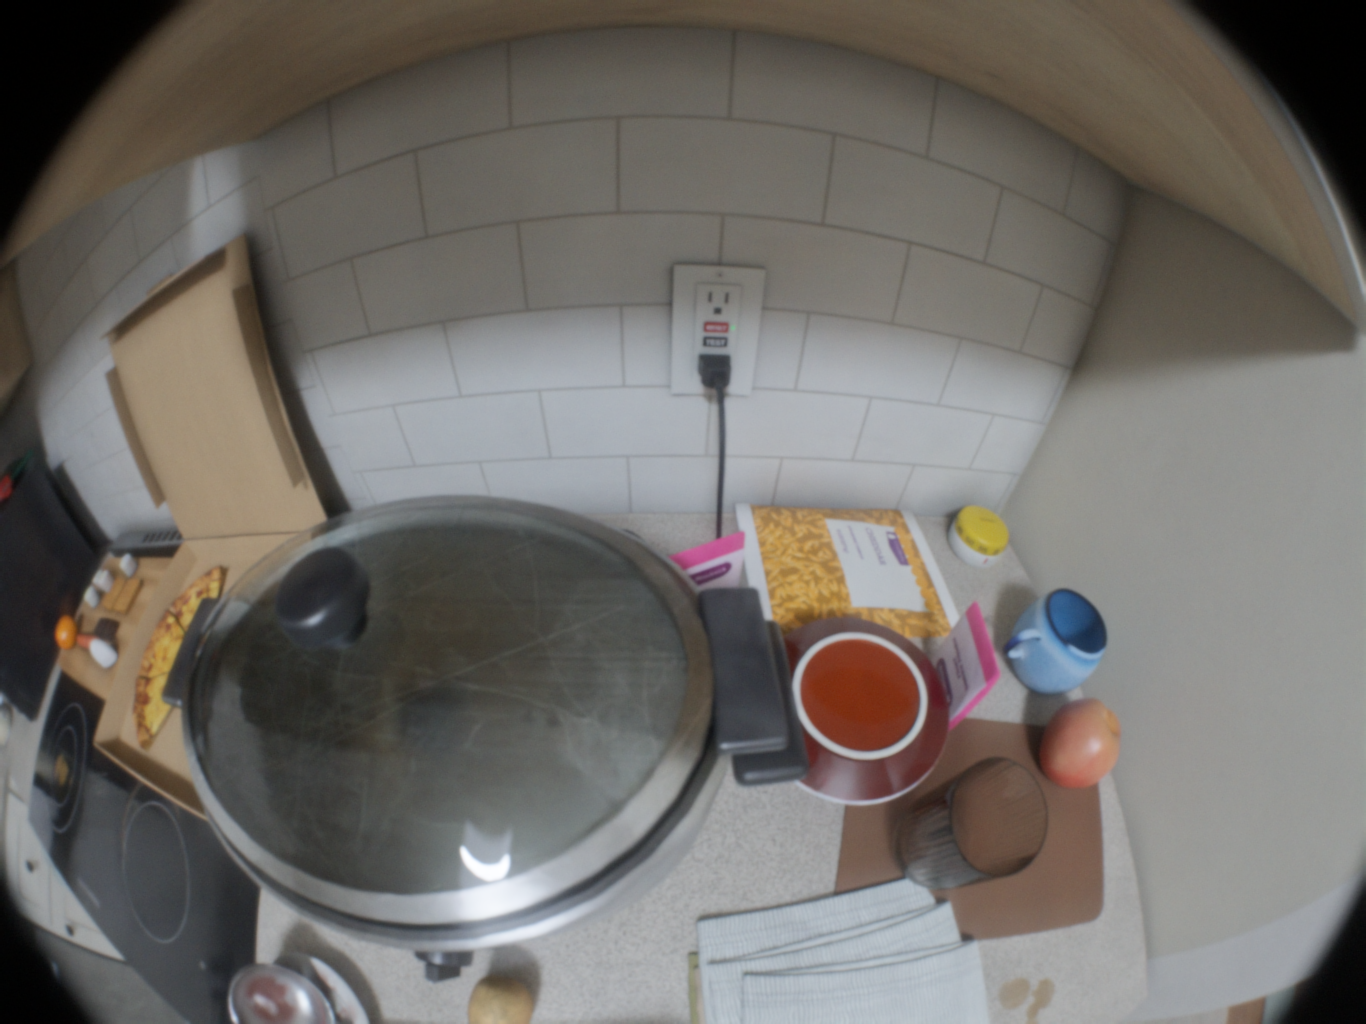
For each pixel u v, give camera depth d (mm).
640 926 247
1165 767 235
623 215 278
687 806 162
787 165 249
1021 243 270
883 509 507
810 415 418
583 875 130
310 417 371
